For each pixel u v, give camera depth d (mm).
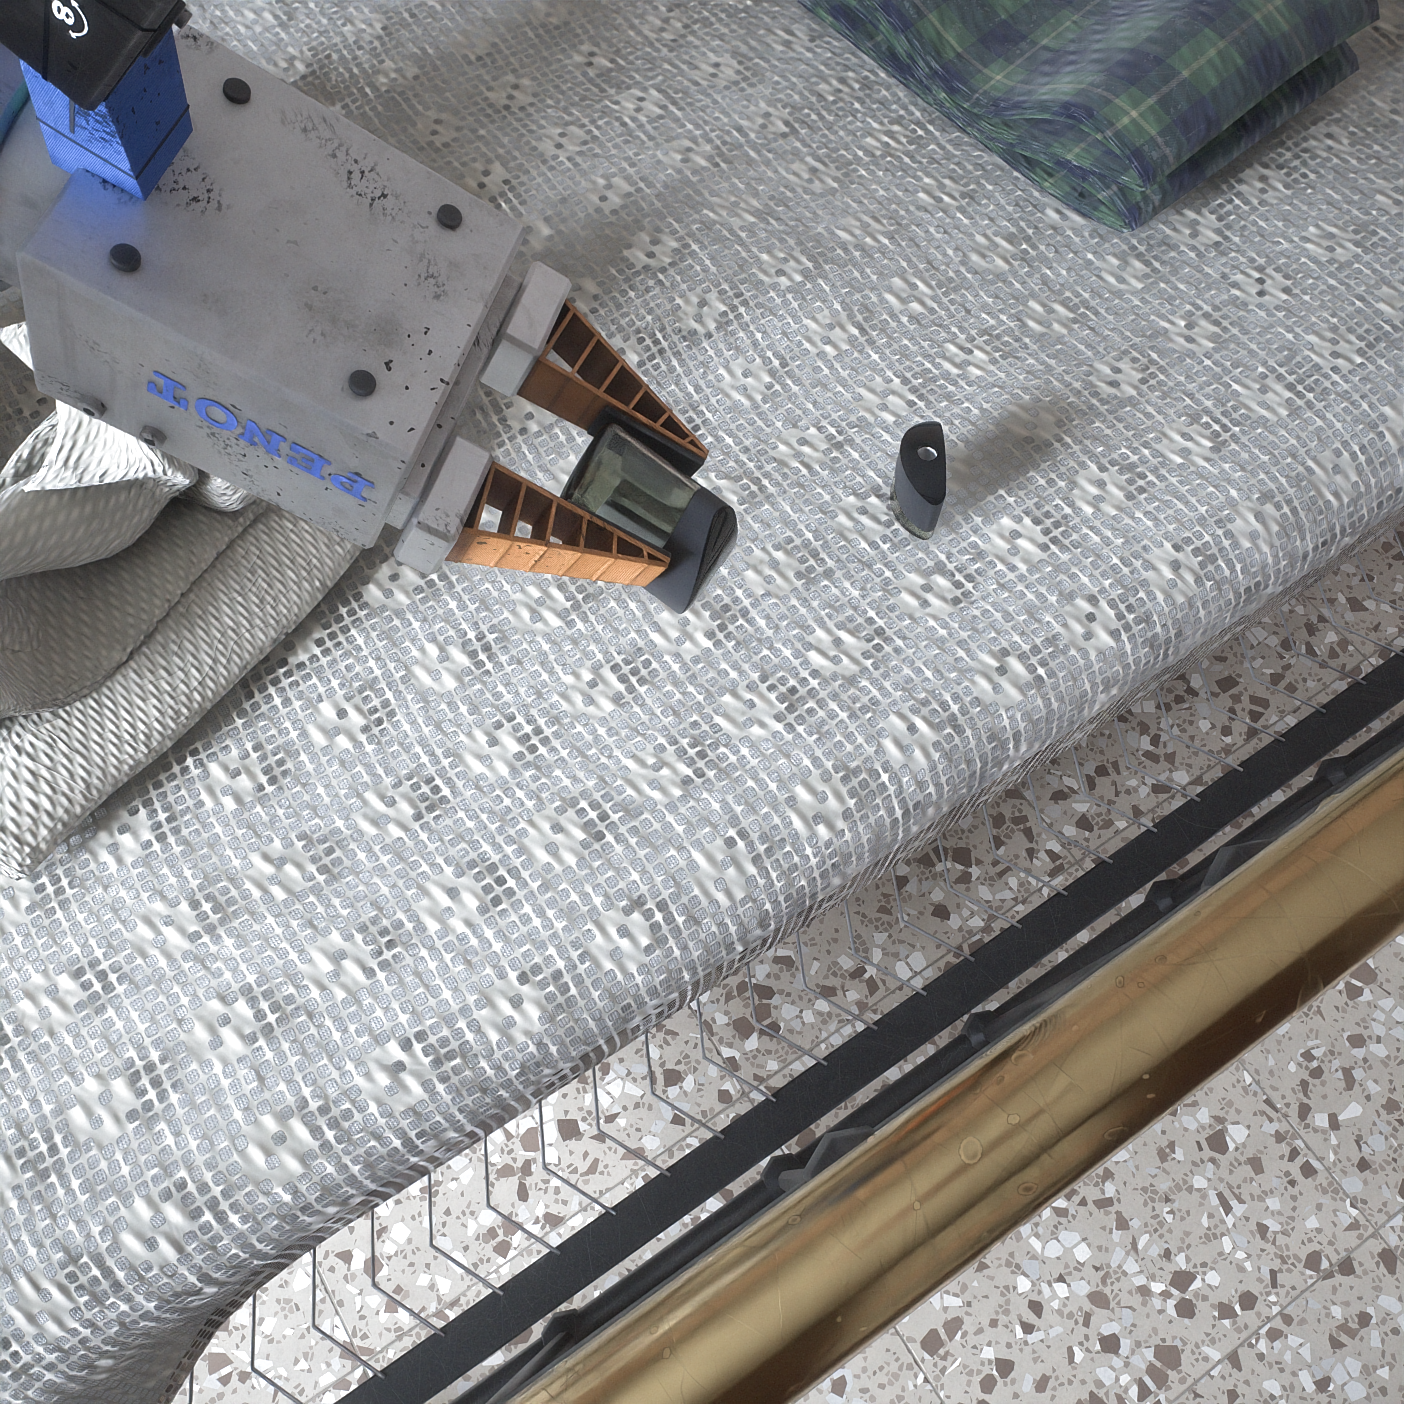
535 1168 1042
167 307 248
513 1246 1018
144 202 251
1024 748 645
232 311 254
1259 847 319
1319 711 841
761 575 652
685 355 713
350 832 599
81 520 576
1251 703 1203
